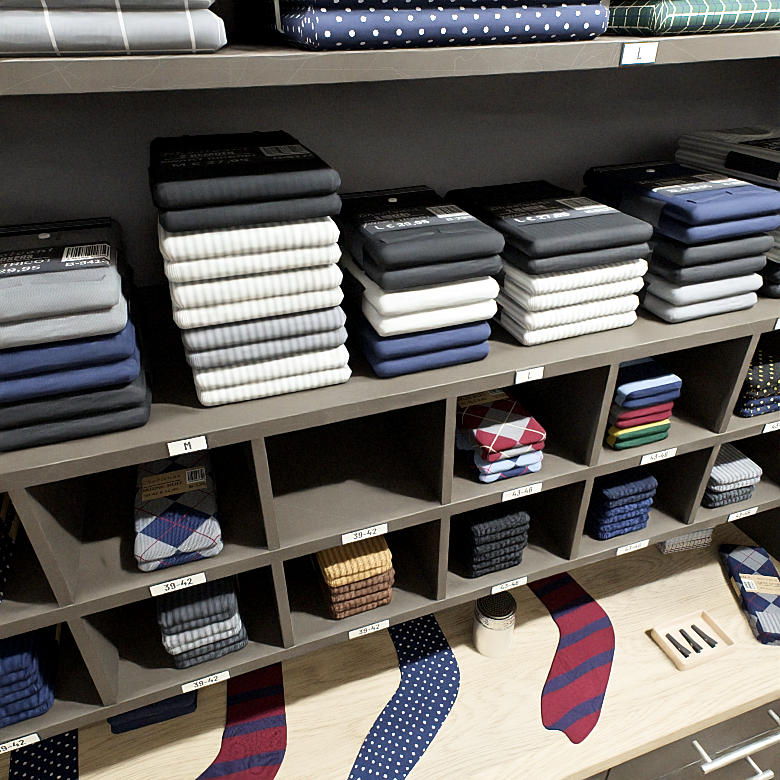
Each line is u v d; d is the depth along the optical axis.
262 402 0.556
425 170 0.845
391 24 0.417
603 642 1.033
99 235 0.555
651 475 0.819
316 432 0.785
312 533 0.633
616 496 0.789
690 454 0.823
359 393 0.567
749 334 0.692
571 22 0.460
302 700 0.958
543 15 0.450
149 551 0.581
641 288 0.701
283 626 0.677
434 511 0.665
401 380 0.586
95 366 0.485
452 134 0.832
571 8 0.459
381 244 0.529
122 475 0.718
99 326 0.465
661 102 0.917
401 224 0.569
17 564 0.605
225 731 0.916
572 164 0.918
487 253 0.551
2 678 0.599
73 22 0.364
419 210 0.608
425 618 1.076
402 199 0.647
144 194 0.741
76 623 0.576
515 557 0.783
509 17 0.442
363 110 0.777
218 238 0.474
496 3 0.442
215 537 0.597
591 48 0.462
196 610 0.642
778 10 0.515
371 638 1.049
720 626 1.064
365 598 0.726
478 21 0.436
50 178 0.701
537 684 0.975
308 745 0.900
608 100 0.886
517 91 0.833
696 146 0.790
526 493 0.701
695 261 0.644
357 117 0.779
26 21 0.357
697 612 1.063
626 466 0.740
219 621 0.659
